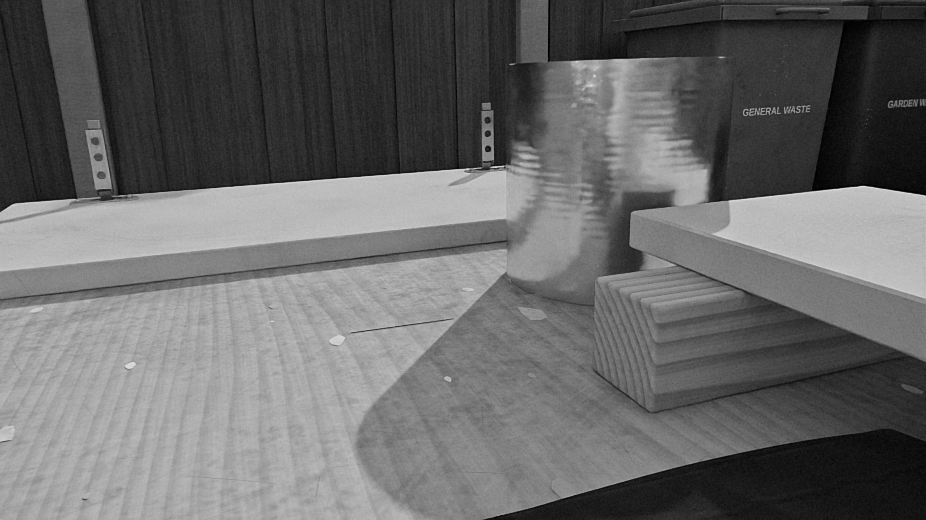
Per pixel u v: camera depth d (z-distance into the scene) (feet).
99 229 1.778
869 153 6.611
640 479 0.725
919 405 0.871
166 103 6.131
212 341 1.155
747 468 0.733
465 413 0.884
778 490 0.693
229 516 0.689
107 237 1.682
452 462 0.773
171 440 0.839
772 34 5.823
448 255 1.661
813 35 5.976
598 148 1.191
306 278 1.504
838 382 0.940
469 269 1.536
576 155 1.211
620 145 1.180
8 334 1.215
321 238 1.612
